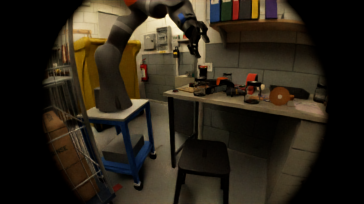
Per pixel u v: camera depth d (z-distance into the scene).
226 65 1.194
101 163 0.658
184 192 0.938
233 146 1.397
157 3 0.591
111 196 0.730
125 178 1.047
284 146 0.732
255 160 1.235
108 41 0.796
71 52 0.464
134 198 0.875
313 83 0.865
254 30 0.977
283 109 0.586
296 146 0.583
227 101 0.714
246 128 1.266
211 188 0.966
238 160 1.251
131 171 0.867
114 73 0.785
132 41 1.806
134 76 2.071
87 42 1.292
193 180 1.045
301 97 0.749
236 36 1.075
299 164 0.592
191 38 0.550
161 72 2.738
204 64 1.294
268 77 1.039
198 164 0.610
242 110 1.237
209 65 1.269
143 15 0.804
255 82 0.641
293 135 0.612
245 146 1.323
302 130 0.552
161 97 2.950
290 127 0.692
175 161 1.166
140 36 2.756
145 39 2.596
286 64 0.940
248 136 1.279
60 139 0.529
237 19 0.793
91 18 2.178
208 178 1.060
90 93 1.614
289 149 0.626
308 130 0.536
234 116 1.297
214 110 1.393
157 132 1.785
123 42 0.812
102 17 2.399
